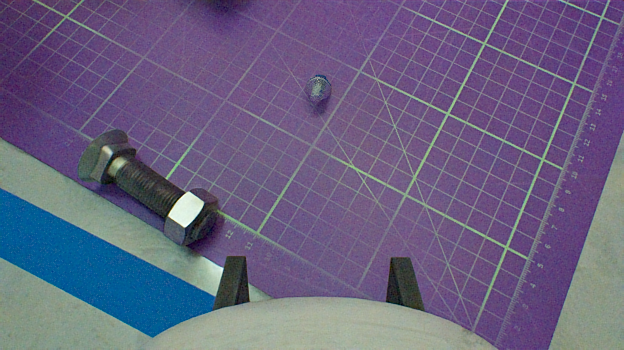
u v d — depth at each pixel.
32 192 0.211
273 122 0.225
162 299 0.195
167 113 0.225
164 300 0.195
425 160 0.220
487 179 0.218
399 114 0.229
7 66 0.232
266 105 0.229
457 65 0.242
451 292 0.197
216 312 0.071
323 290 0.196
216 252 0.200
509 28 0.252
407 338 0.063
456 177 0.218
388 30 0.249
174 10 0.249
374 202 0.211
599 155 0.225
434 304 0.195
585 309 0.200
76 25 0.243
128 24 0.244
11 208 0.208
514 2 0.259
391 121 0.228
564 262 0.204
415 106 0.231
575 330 0.196
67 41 0.239
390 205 0.211
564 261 0.204
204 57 0.238
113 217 0.208
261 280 0.196
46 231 0.204
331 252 0.202
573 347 0.194
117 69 0.234
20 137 0.218
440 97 0.234
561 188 0.217
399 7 0.255
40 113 0.223
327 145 0.222
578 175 0.220
